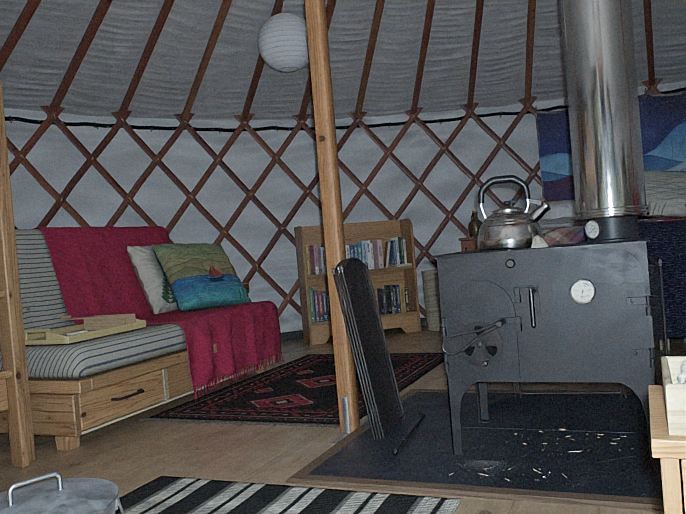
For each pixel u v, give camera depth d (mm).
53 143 4004
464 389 1912
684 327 2669
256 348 3381
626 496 1530
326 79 2257
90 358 2373
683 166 4444
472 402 2524
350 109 4834
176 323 2879
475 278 1883
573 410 2297
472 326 1875
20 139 3871
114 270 3388
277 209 4781
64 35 3509
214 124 4613
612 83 1902
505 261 1847
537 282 1805
